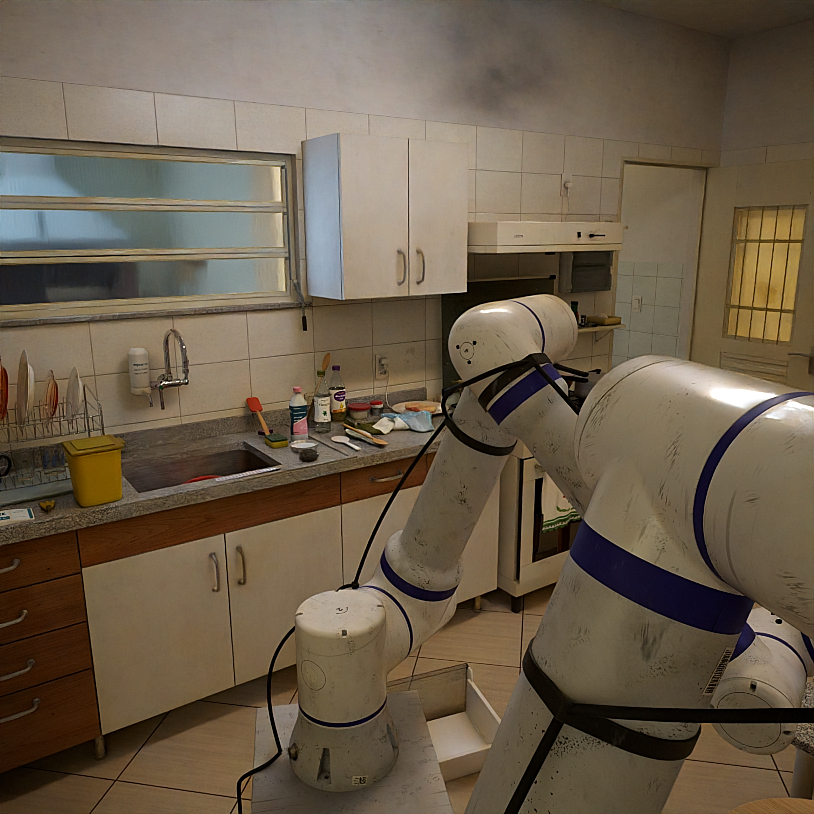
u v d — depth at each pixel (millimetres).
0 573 2014
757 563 344
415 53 3094
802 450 335
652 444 425
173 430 2779
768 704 827
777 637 929
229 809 2149
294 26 2769
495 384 960
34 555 2056
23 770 2310
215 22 2600
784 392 388
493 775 480
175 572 2313
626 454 447
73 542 2112
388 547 1322
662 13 3804
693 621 417
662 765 435
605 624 433
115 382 2640
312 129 2890
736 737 857
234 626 2476
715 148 4415
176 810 2146
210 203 2758
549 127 3611
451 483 1204
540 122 3571
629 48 3826
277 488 2468
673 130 4158
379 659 1206
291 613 2600
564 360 4001
